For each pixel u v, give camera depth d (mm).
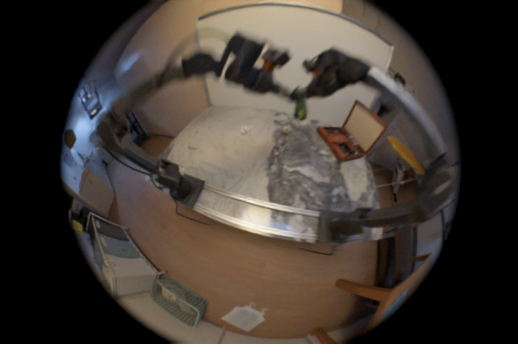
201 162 551
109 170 1280
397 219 96
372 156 1480
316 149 627
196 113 1193
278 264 823
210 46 475
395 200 1049
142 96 108
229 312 414
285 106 832
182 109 1174
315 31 287
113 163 1440
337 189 472
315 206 428
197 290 544
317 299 495
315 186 484
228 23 314
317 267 763
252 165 547
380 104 567
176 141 655
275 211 419
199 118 824
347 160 566
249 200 425
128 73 533
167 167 314
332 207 420
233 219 377
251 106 908
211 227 1028
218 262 805
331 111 733
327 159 584
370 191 454
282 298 565
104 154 1158
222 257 845
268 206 411
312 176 516
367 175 520
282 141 654
